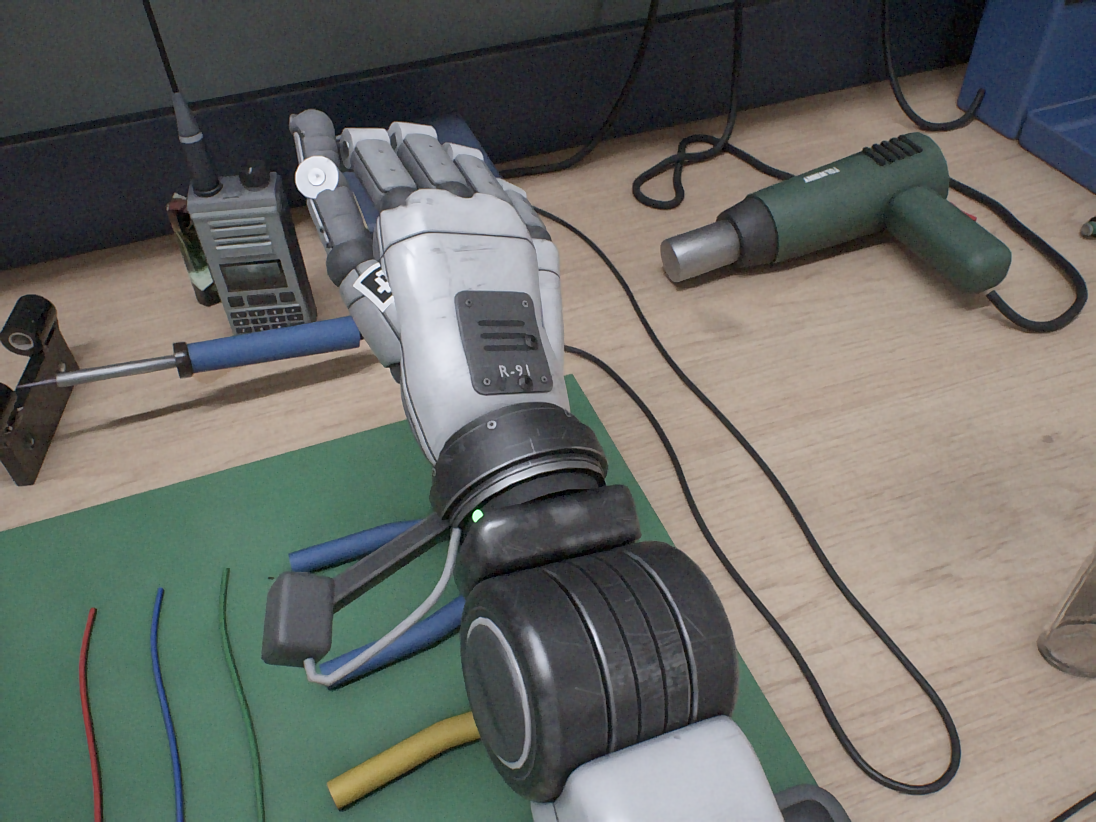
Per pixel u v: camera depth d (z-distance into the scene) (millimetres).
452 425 322
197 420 598
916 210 657
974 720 433
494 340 330
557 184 796
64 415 606
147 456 576
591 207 768
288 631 274
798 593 487
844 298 667
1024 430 566
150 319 678
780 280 686
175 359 555
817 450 560
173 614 487
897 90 832
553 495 358
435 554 510
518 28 786
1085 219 730
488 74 765
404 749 415
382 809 409
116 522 534
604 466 333
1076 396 586
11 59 666
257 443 581
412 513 532
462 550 309
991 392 592
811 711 439
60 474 568
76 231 729
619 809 250
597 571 288
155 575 506
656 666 271
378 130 366
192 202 566
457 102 772
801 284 681
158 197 734
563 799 265
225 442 583
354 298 339
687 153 803
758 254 668
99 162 700
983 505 525
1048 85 791
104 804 415
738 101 872
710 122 868
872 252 707
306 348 584
